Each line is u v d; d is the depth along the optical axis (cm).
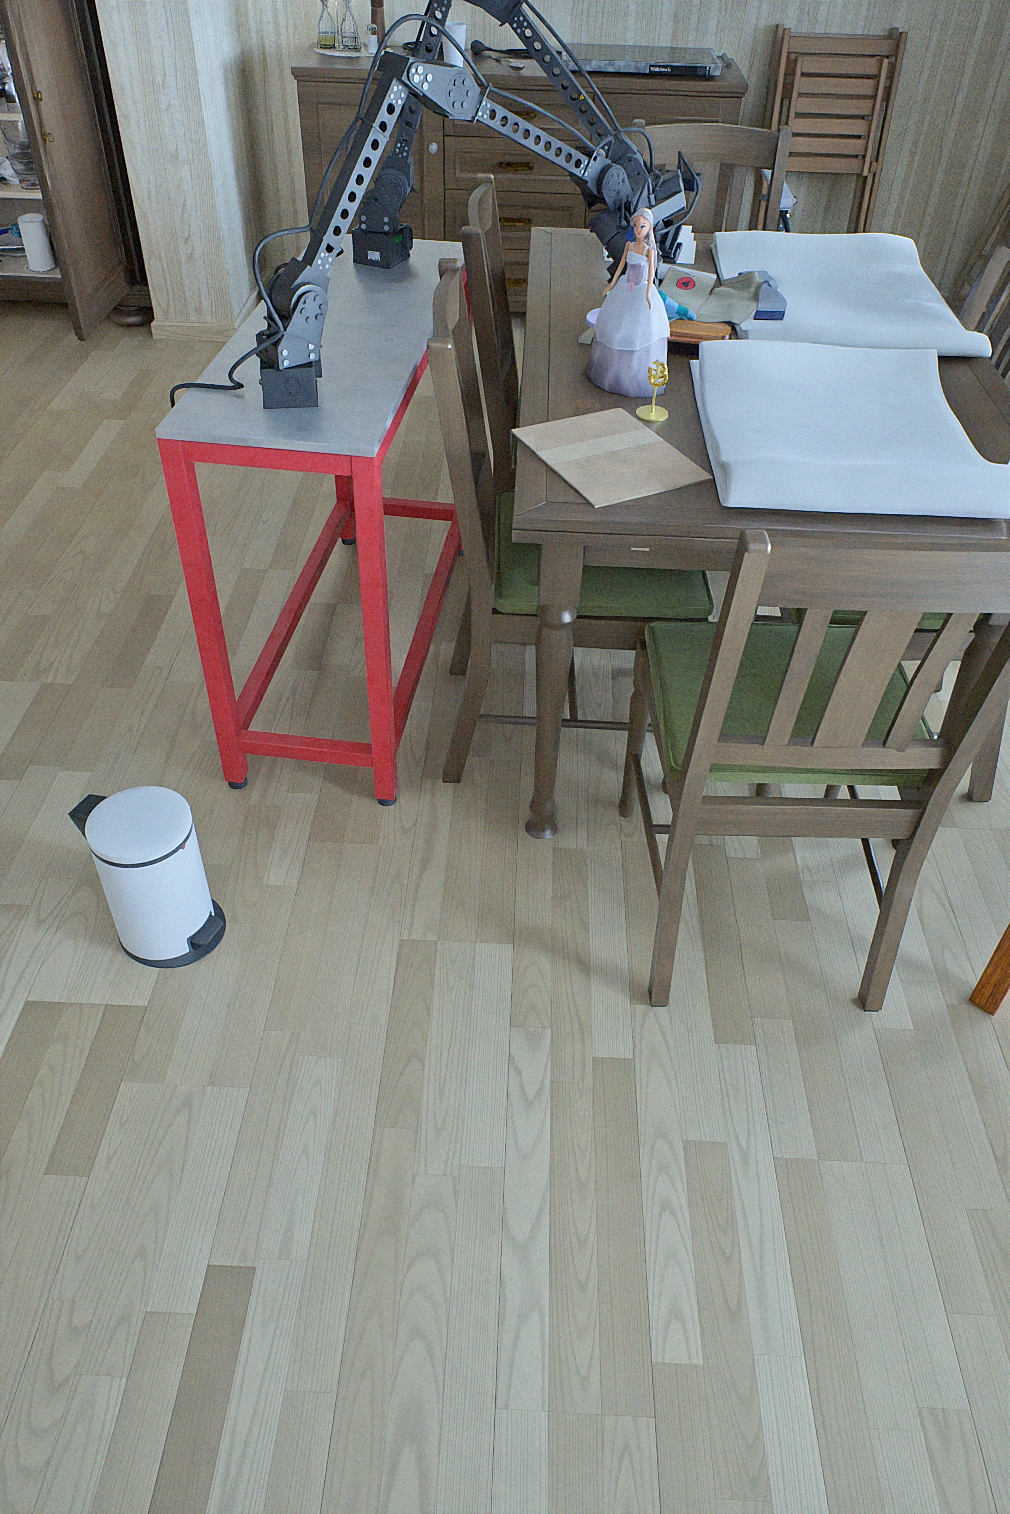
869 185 396.0
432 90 165.6
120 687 250.4
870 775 165.6
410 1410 141.8
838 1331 150.3
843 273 241.8
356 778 229.9
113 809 182.1
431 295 220.6
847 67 378.0
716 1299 153.0
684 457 176.7
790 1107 175.4
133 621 269.7
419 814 222.4
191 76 346.3
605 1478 136.7
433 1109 173.5
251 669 256.7
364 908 203.7
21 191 387.3
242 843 215.2
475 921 202.1
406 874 210.2
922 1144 171.3
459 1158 167.5
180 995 188.3
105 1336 147.5
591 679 257.2
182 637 265.3
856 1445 140.2
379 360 195.8
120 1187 162.8
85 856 211.6
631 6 380.7
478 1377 144.8
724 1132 171.8
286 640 245.2
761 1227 160.8
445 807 224.1
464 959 195.5
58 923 199.3
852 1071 180.6
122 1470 136.1
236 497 316.7
